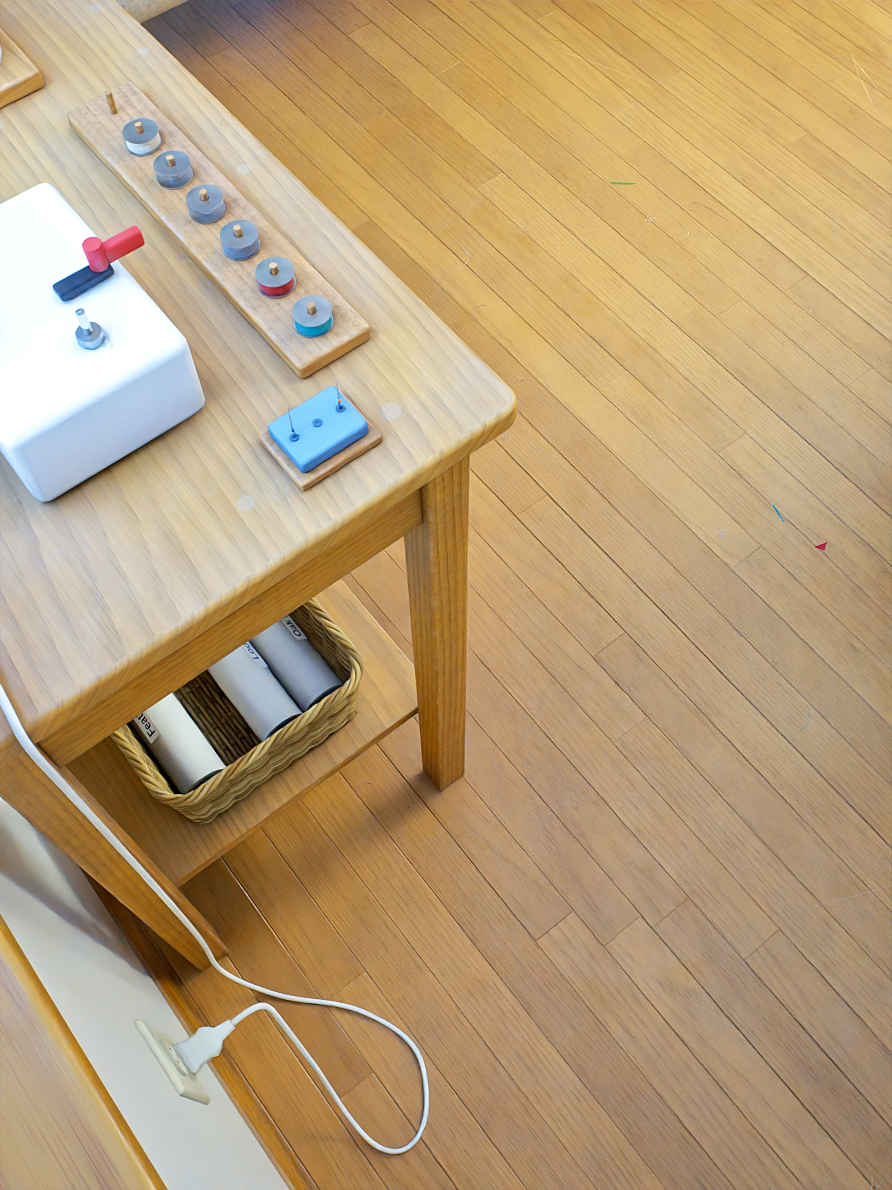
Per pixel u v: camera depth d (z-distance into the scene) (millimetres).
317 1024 1282
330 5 2072
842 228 1815
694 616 1508
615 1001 1290
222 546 685
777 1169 1211
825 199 1844
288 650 1204
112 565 680
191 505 698
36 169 829
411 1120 1236
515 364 1697
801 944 1317
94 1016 793
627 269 1779
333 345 736
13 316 674
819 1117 1233
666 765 1416
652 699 1455
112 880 944
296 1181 1150
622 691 1461
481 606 1517
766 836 1374
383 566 1545
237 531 690
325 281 760
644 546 1556
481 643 1493
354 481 705
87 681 646
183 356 673
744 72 1982
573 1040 1272
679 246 1800
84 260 693
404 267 1784
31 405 644
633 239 1807
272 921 1334
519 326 1729
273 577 686
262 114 1944
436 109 1945
